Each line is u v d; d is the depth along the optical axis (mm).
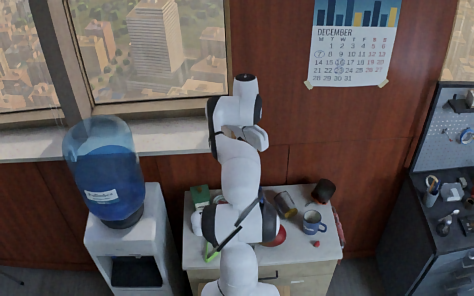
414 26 1438
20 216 2154
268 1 1367
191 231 1819
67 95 1705
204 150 1814
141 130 1907
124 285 1869
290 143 1840
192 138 1856
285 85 1619
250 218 1096
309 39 1477
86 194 1468
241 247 1102
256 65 1549
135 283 1857
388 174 2024
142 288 1907
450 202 1802
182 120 1947
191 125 1919
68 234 2278
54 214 2141
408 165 1985
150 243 1627
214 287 1261
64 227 2228
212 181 1991
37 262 2502
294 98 1666
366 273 2488
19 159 1804
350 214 2243
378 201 2177
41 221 2187
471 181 1884
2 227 2235
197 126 1912
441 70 1579
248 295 1188
